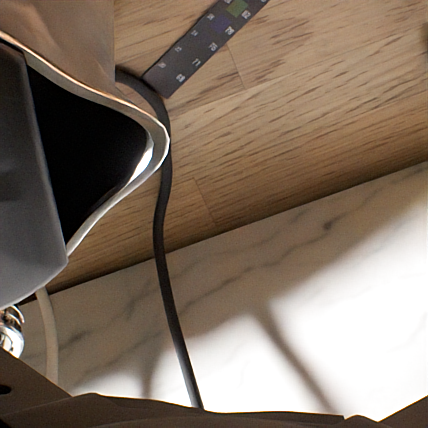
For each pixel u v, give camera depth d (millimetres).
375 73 639
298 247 665
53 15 372
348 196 680
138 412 146
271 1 600
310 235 668
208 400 610
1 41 344
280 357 615
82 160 426
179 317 656
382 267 635
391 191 672
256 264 666
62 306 691
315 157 670
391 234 649
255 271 662
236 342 631
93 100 363
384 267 635
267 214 692
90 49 385
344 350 605
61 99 485
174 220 684
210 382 618
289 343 619
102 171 399
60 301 695
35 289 402
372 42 626
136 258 698
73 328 676
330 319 622
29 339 681
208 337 639
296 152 666
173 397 619
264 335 628
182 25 601
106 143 401
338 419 151
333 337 613
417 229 646
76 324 678
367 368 592
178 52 610
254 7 600
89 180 406
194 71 619
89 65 374
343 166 678
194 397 579
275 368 611
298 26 612
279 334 625
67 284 703
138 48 606
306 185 683
